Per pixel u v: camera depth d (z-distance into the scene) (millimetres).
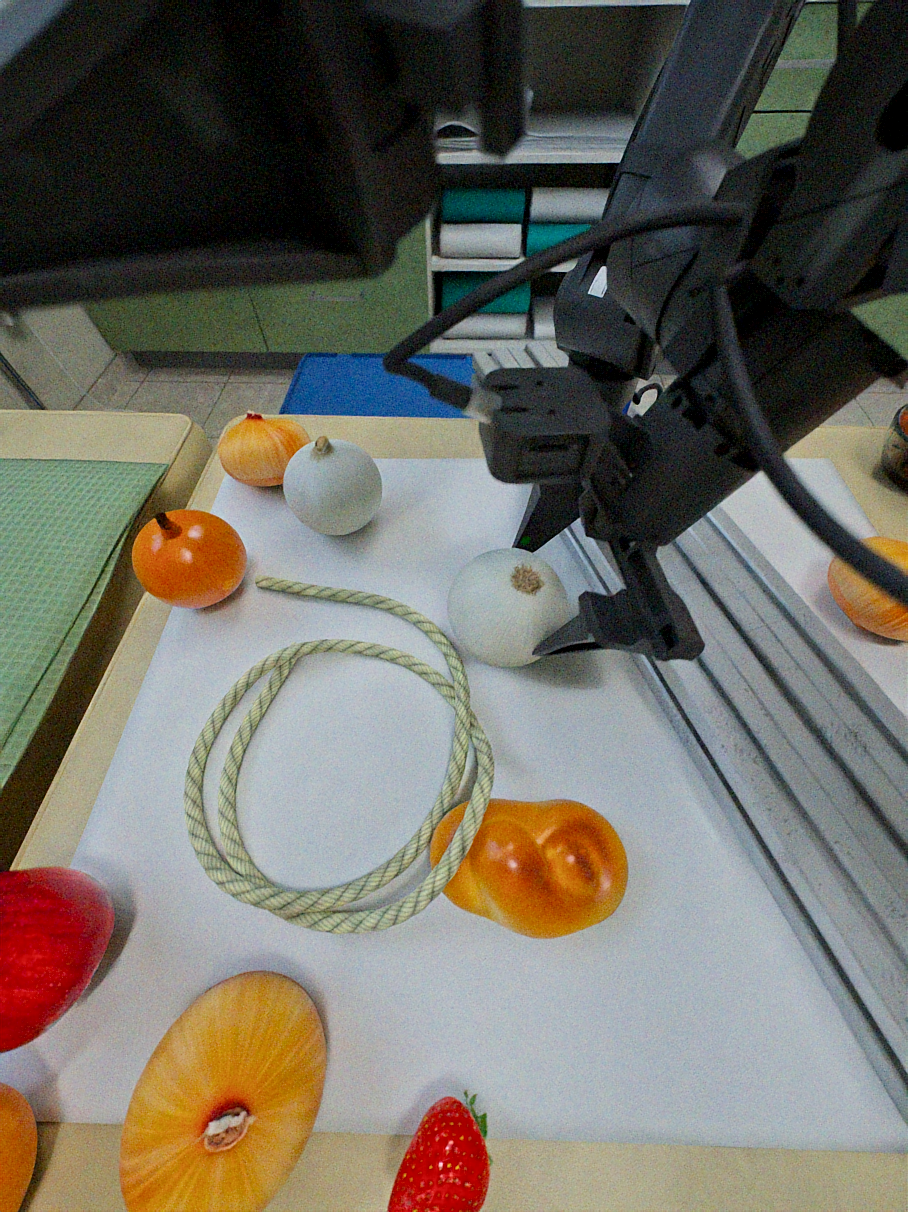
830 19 996
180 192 85
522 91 69
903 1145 215
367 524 430
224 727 328
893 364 155
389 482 459
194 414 1663
